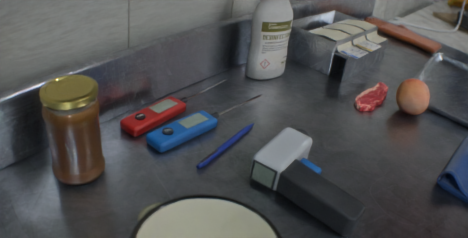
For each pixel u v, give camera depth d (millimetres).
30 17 459
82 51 551
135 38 620
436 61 992
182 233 376
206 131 597
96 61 543
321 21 965
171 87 682
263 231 353
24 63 481
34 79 505
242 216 367
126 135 574
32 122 489
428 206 501
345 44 815
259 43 728
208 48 714
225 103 679
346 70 793
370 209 490
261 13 699
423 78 871
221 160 549
